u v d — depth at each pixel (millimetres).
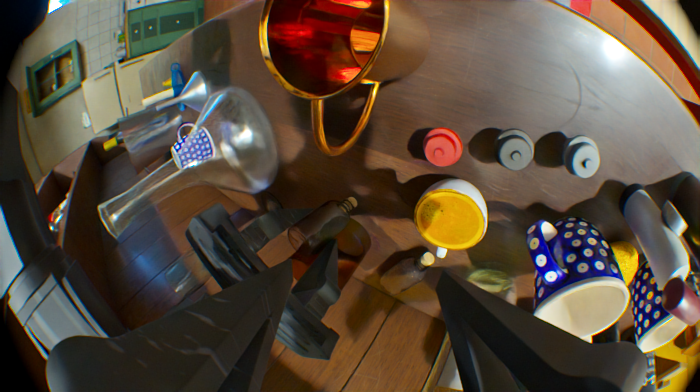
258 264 137
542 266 106
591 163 87
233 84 285
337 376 252
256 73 249
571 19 63
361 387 241
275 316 57
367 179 254
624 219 101
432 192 167
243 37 222
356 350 289
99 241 298
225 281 140
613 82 66
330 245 224
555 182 140
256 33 209
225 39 238
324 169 282
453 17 117
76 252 154
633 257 87
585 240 101
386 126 205
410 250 282
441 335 312
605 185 108
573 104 101
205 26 241
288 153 303
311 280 200
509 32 101
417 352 289
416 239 265
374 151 228
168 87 454
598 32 53
